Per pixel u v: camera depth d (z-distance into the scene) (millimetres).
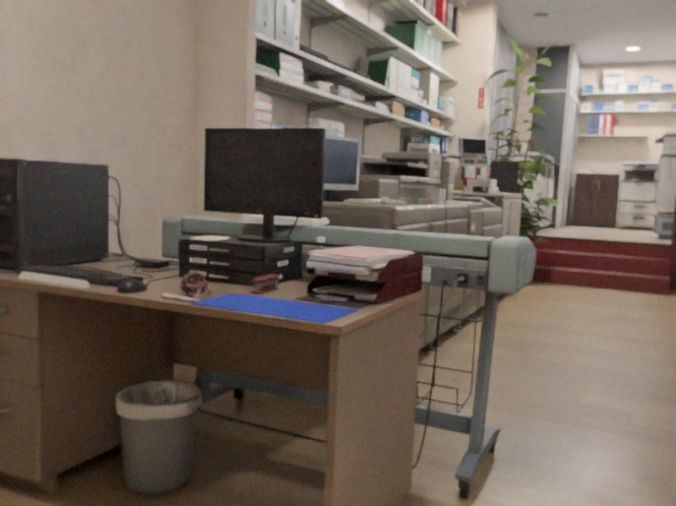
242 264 2209
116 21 3260
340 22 5169
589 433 2995
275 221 2575
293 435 2820
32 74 2848
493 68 8431
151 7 3475
